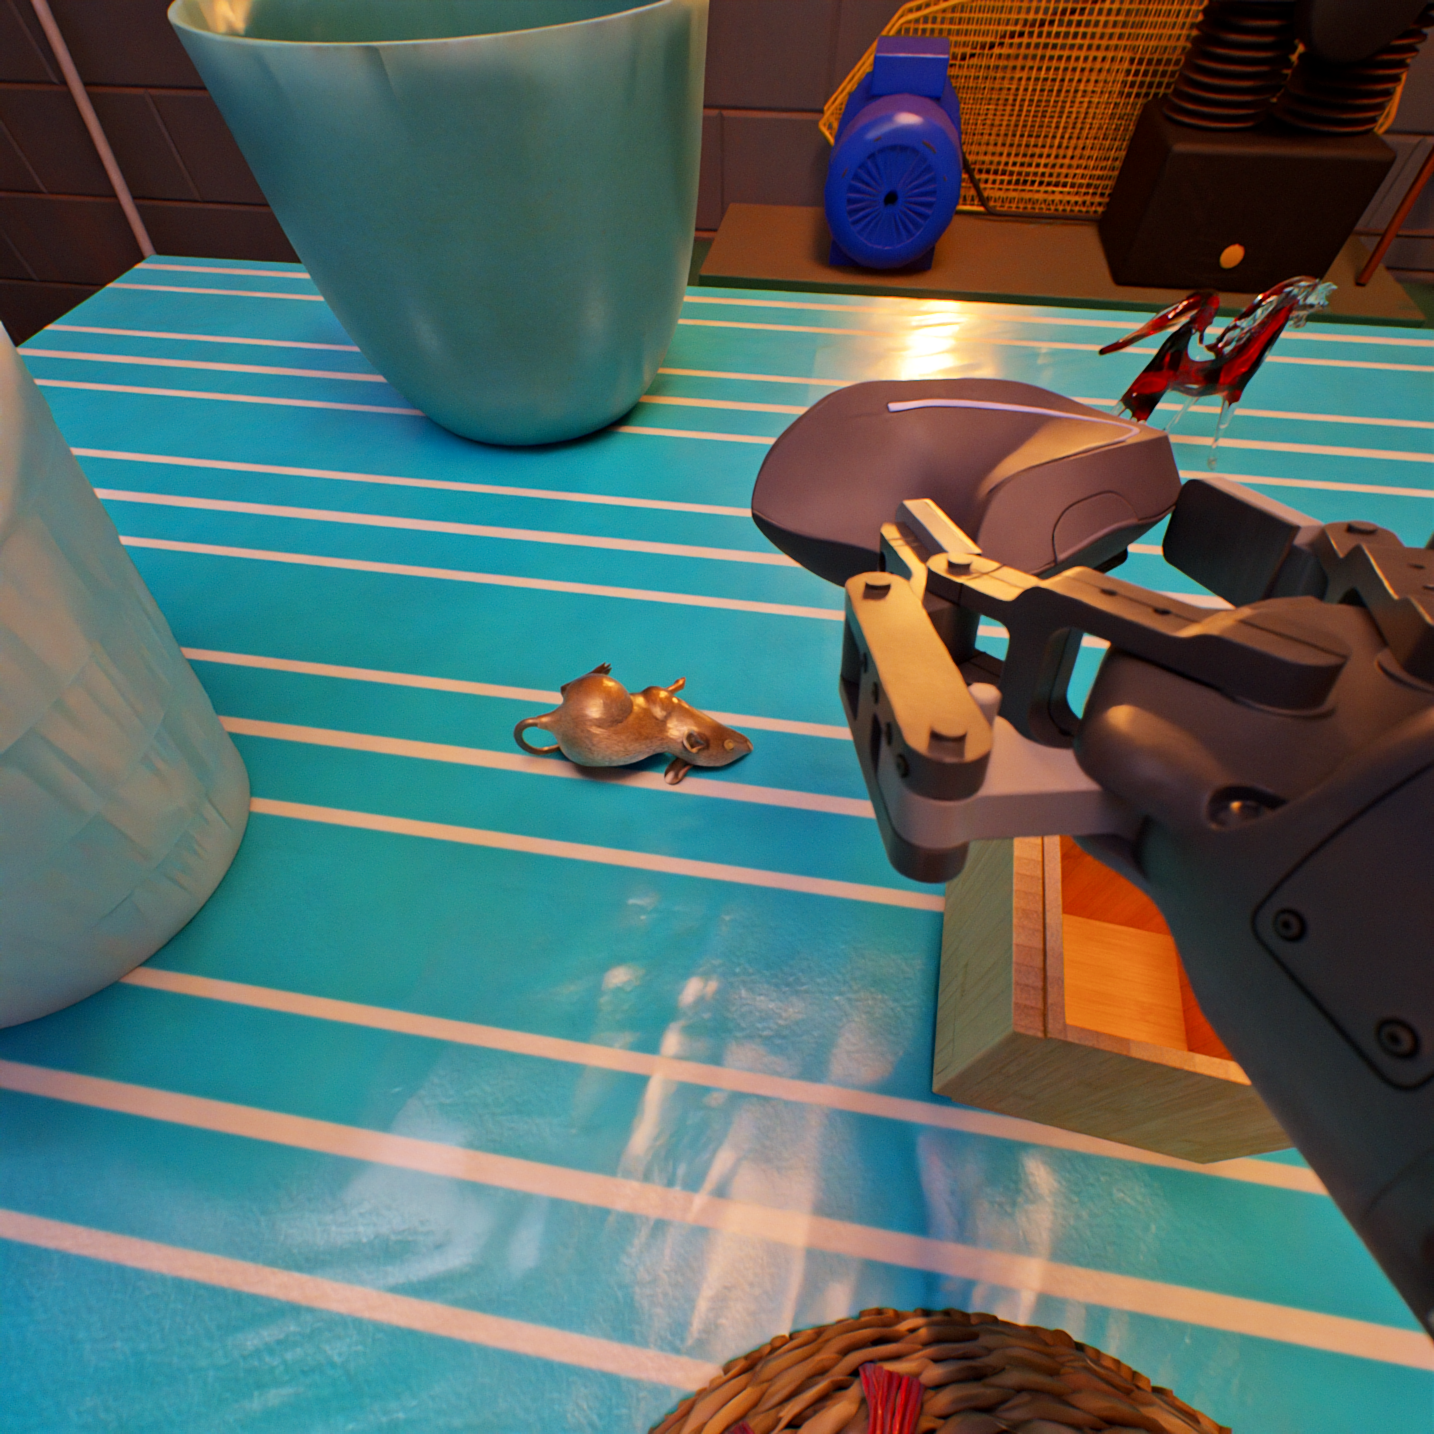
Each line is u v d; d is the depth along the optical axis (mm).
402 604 460
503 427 524
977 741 97
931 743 97
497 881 348
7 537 208
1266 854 80
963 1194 271
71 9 1404
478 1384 242
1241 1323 248
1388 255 1348
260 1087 296
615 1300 254
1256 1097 201
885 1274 257
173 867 313
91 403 606
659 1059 300
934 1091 281
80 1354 247
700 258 1239
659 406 591
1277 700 99
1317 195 966
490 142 365
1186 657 107
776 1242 263
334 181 382
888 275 1128
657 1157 279
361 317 458
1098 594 119
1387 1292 252
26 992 290
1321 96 936
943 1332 230
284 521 511
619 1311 252
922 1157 278
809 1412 208
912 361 628
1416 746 71
